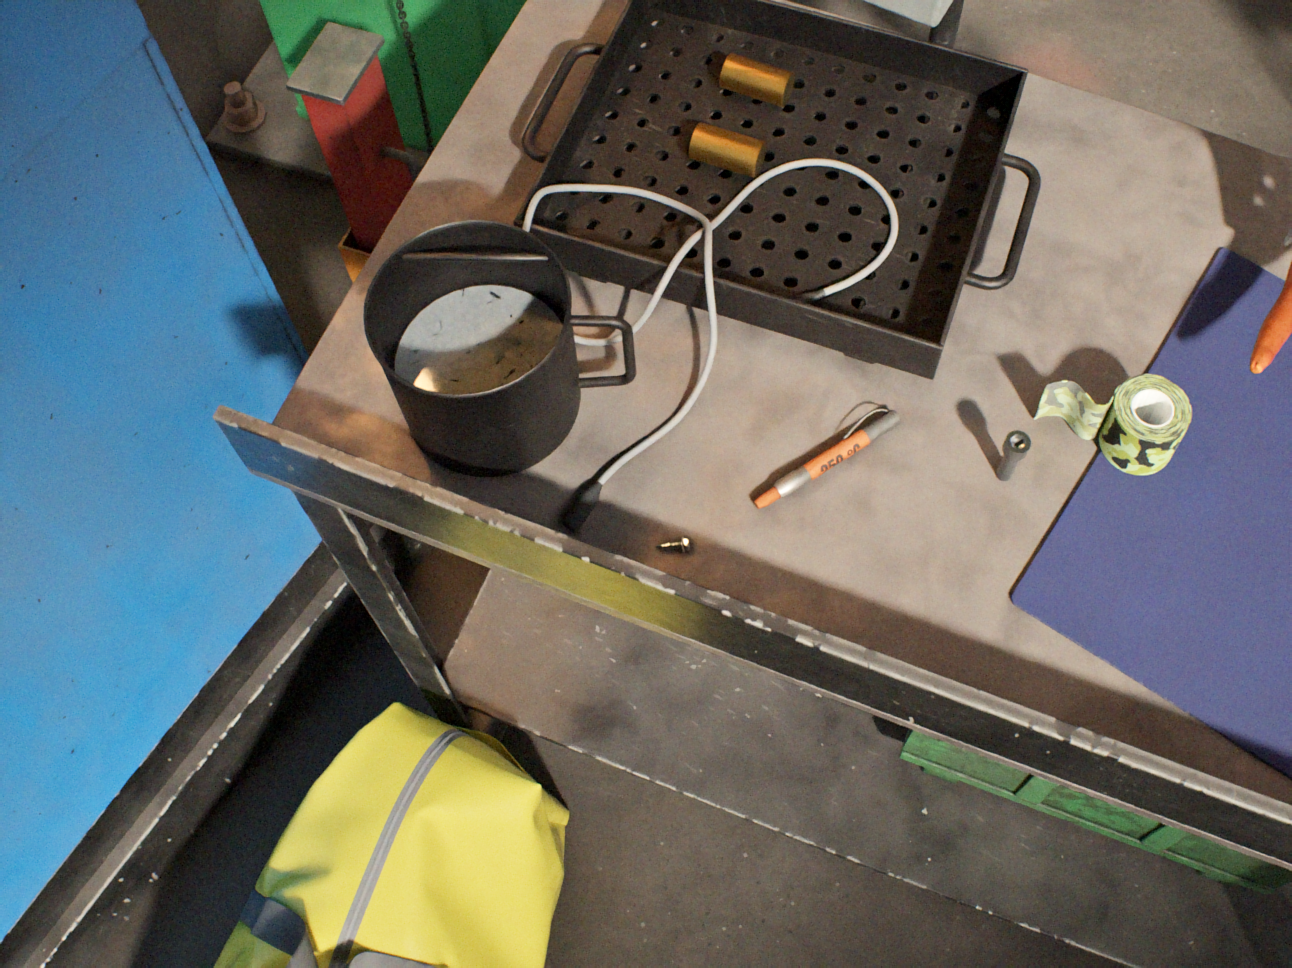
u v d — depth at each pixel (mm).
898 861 1437
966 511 966
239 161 2138
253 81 2178
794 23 1109
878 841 1447
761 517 971
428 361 969
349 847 1344
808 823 1459
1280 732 885
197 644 1493
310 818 1386
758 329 1036
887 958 1595
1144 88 2131
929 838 1446
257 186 2115
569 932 1625
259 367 1317
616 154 1090
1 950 1446
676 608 888
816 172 1075
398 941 1318
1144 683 904
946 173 1070
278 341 1321
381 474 908
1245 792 795
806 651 860
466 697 1534
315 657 1733
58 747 1348
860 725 1502
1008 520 962
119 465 1201
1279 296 967
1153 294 1036
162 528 1315
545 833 1434
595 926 1626
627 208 1067
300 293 2025
